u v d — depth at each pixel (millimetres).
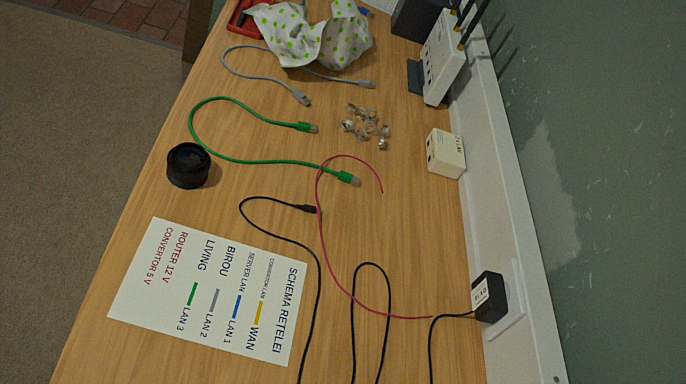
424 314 674
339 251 693
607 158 673
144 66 1892
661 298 521
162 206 639
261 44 944
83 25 1923
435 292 705
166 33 2072
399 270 708
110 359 497
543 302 610
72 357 484
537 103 896
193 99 785
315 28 856
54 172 1457
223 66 863
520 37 1028
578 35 817
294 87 893
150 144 1659
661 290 524
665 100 590
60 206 1395
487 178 795
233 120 785
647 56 640
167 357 520
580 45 805
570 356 637
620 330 566
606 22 748
